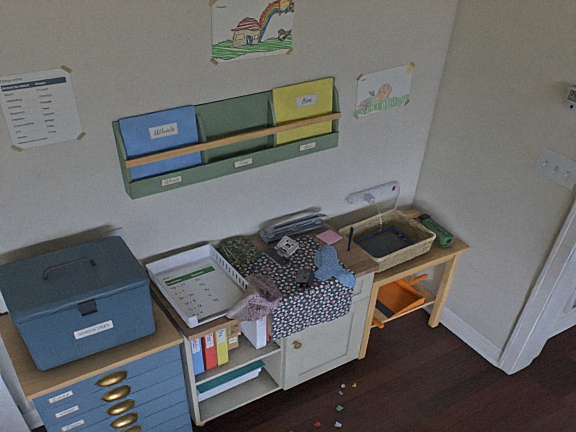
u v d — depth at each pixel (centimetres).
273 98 202.7
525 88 211.2
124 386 194.5
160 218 212.4
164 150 191.6
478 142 239.0
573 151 204.4
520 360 268.0
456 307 290.3
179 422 226.0
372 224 261.9
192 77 183.6
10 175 172.8
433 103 250.5
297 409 255.3
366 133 240.6
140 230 211.1
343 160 243.6
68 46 158.5
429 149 264.6
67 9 152.6
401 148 258.2
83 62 163.3
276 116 207.4
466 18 221.3
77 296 169.4
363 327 256.7
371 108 232.8
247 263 226.9
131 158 187.0
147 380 199.3
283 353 239.6
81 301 169.4
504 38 210.8
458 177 255.9
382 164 258.3
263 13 182.3
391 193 275.0
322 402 258.7
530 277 242.5
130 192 191.6
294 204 244.9
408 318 303.3
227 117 198.8
